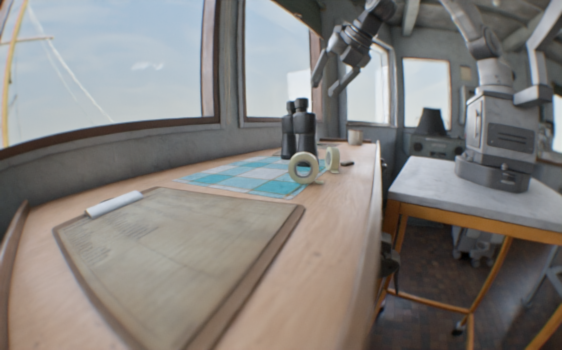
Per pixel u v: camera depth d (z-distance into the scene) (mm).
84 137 326
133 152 455
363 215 223
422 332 709
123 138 418
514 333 385
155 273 120
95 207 210
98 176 376
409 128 2082
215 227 196
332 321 92
